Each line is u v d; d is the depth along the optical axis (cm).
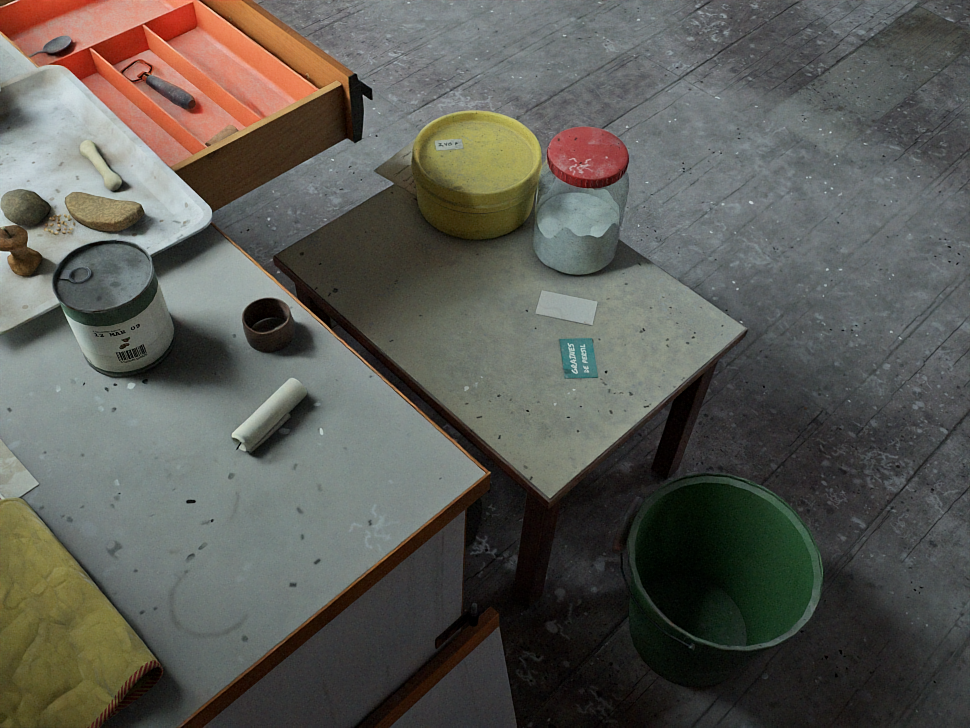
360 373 87.8
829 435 188.6
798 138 244.3
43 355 87.8
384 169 168.8
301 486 80.4
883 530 176.2
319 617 74.1
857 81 259.9
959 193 233.3
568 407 139.0
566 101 250.1
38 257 93.5
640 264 156.9
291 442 83.0
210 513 78.6
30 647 70.4
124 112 127.7
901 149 242.9
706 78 258.3
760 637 155.7
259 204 223.0
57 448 81.9
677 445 171.4
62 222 97.3
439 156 157.6
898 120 250.0
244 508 79.0
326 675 85.0
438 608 96.3
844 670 159.8
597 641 161.4
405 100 248.1
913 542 174.9
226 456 81.9
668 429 170.6
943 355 202.1
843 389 195.7
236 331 90.2
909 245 221.8
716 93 254.5
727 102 252.3
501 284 153.2
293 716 85.3
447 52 261.4
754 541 155.8
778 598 152.5
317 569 75.9
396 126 241.8
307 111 119.9
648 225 223.1
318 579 75.4
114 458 81.4
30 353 87.9
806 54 266.7
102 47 131.0
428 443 83.4
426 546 83.6
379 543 77.4
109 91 130.3
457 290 152.1
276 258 155.2
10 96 108.5
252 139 116.1
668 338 147.5
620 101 250.9
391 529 78.2
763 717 154.6
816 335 204.2
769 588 155.6
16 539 74.7
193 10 137.7
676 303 152.0
